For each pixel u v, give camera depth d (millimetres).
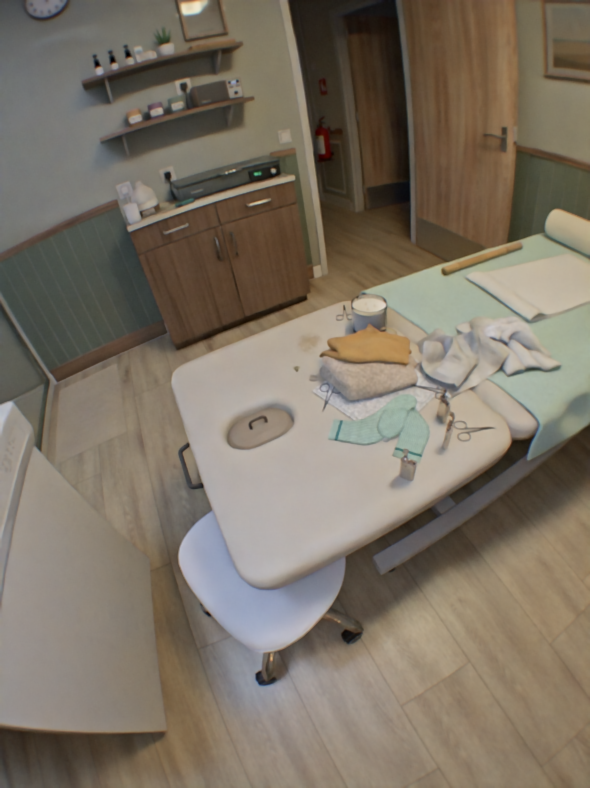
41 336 2062
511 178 1667
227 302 2150
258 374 988
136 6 1141
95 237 1868
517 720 682
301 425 834
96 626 739
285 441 808
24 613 525
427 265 2576
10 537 562
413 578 1091
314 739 782
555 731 614
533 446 765
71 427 1923
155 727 744
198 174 1800
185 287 1983
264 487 732
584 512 1080
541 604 910
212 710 877
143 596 1058
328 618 944
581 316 939
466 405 787
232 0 1283
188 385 1006
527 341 819
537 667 775
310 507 682
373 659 930
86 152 1559
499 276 1151
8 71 1086
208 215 1784
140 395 2020
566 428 775
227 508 711
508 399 775
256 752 770
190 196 1742
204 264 1946
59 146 1472
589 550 977
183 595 1175
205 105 1558
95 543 900
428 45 1590
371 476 707
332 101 3037
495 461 718
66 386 2243
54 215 1686
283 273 2182
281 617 711
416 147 2256
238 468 777
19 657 457
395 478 693
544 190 1660
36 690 451
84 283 2000
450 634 931
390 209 3652
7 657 430
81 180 1640
